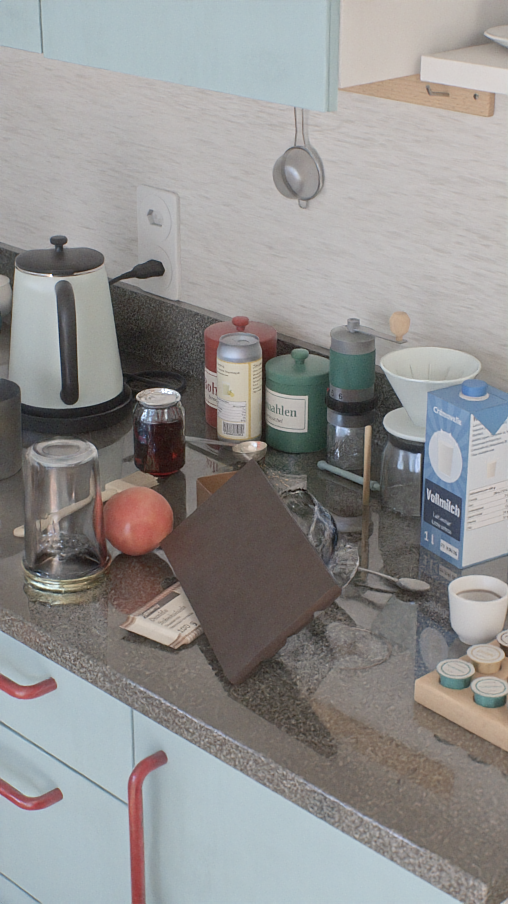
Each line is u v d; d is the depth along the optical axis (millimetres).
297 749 1465
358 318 2113
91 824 1739
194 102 2224
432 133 1939
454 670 1522
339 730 1494
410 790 1407
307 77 1581
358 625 1677
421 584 1749
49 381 2138
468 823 1364
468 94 1867
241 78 1646
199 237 2294
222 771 1539
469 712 1485
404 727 1499
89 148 2417
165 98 2264
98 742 1684
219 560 1697
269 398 2089
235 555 1684
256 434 2095
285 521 1665
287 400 2068
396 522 1905
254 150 2166
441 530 1809
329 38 1555
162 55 1722
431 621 1685
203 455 2088
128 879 1716
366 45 1590
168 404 1984
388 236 2036
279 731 1493
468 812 1378
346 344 1972
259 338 2124
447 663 1534
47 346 2125
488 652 1553
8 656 1768
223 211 2243
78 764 1725
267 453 2094
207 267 2299
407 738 1482
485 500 1780
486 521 1792
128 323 2433
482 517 1786
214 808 1565
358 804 1388
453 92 1882
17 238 2613
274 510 1691
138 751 1634
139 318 2411
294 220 2148
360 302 2102
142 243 2374
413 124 1956
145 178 2343
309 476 2027
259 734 1488
